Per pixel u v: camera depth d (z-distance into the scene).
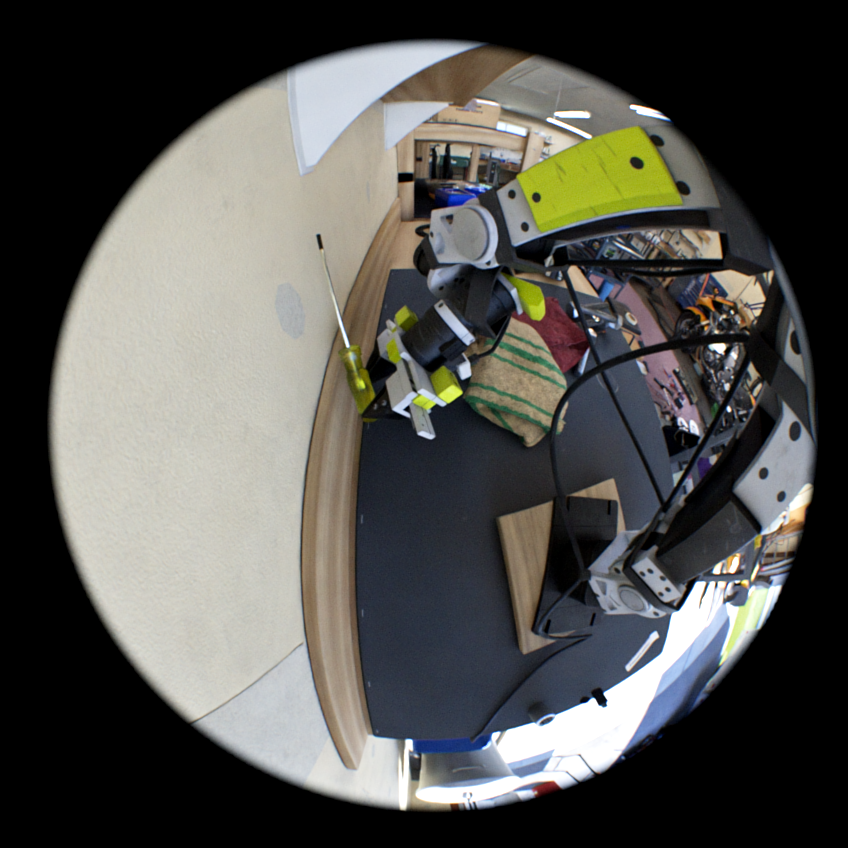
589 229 0.086
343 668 0.173
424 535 0.290
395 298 0.464
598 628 0.222
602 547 0.200
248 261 0.101
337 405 0.270
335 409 0.264
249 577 0.108
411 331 0.235
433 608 0.250
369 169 0.273
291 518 0.183
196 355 0.079
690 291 1.990
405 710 0.167
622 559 0.141
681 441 1.208
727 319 0.866
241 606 0.088
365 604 0.247
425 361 0.239
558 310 0.420
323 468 0.227
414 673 0.204
